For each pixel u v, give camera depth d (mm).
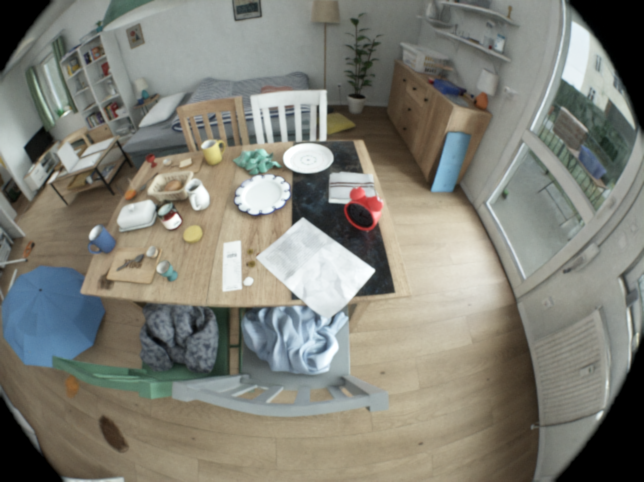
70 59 1549
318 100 1143
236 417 979
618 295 392
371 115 2825
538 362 856
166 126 1966
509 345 1104
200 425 931
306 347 731
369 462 817
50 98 1931
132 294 627
